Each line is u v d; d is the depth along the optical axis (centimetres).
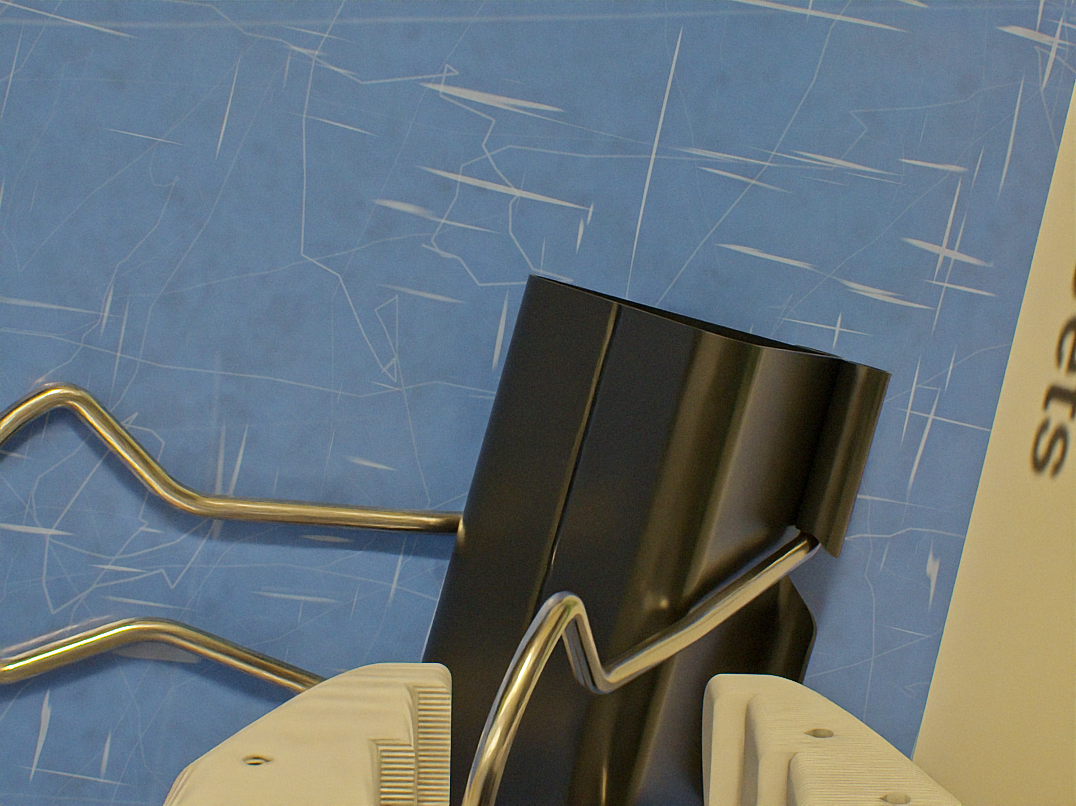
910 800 18.0
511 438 21.7
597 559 21.0
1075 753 22.1
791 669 23.1
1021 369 23.7
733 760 19.8
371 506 22.2
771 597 22.9
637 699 20.8
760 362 20.8
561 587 21.3
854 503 22.8
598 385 21.3
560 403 21.5
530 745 21.2
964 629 23.8
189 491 21.7
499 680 21.5
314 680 22.2
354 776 18.2
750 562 22.1
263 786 18.0
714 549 21.1
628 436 21.0
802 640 23.1
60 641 21.6
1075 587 22.5
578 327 21.5
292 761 18.3
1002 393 23.9
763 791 18.7
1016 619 23.2
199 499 21.7
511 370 21.8
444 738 19.8
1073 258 23.3
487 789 17.5
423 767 19.9
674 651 20.1
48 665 21.5
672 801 21.9
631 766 20.9
